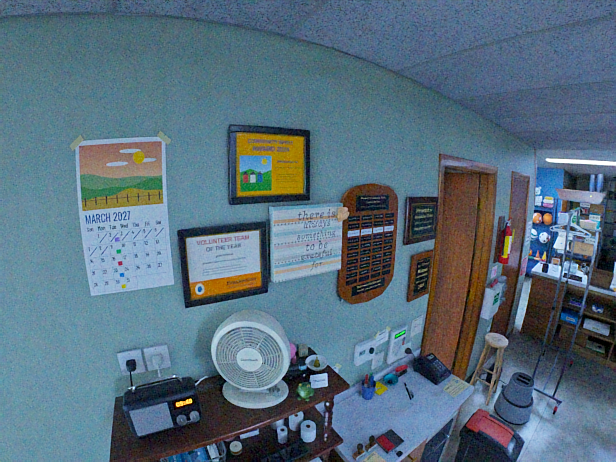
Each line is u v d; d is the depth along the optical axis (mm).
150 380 613
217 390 827
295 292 1049
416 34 779
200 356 888
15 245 540
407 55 955
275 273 946
